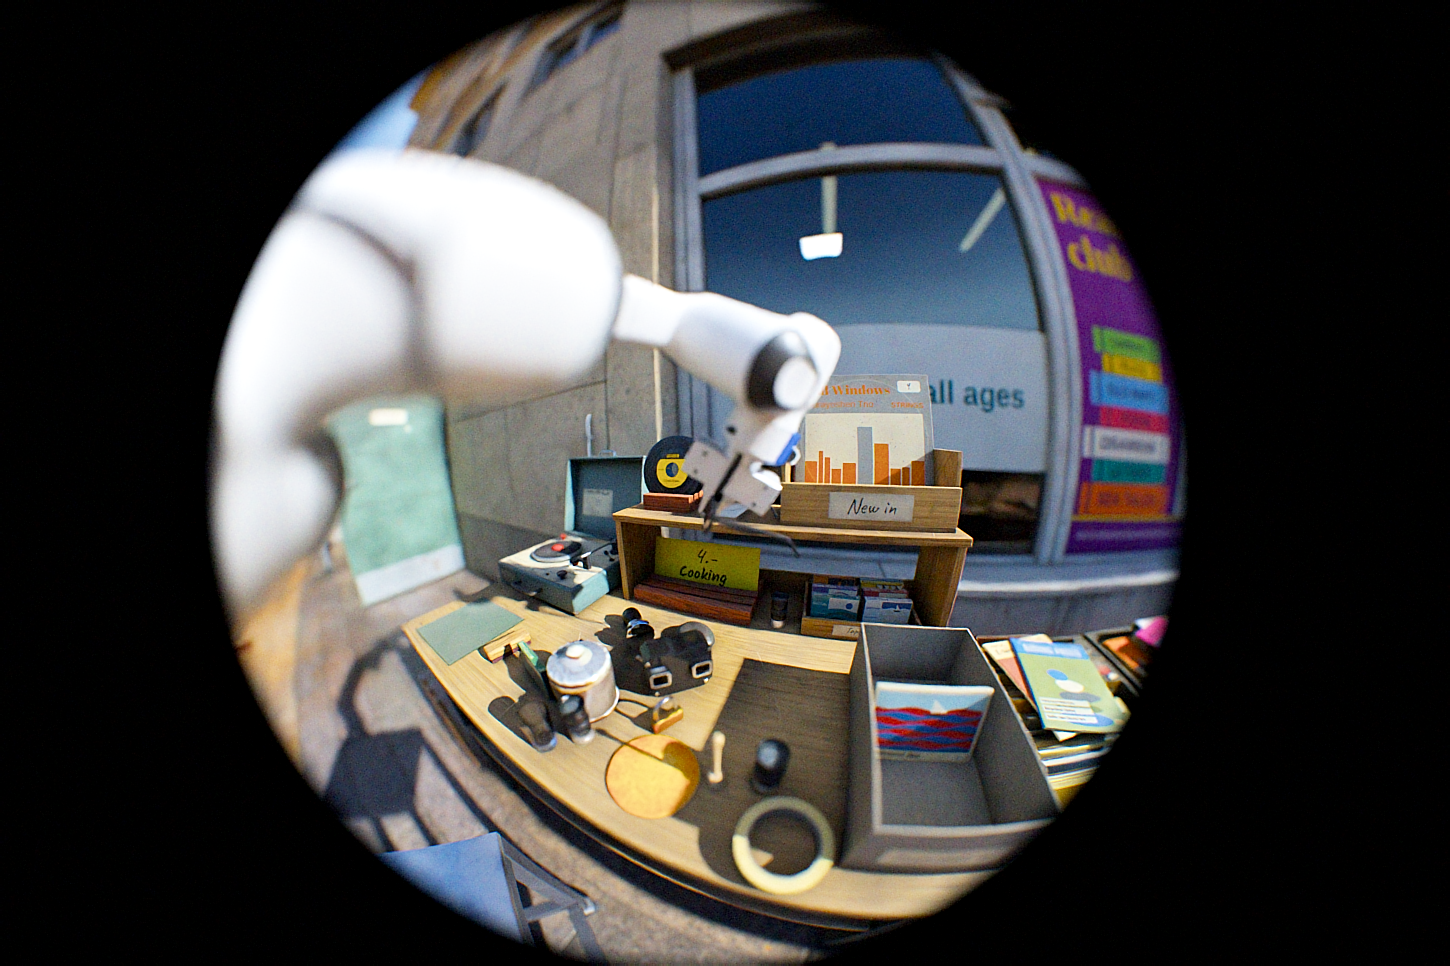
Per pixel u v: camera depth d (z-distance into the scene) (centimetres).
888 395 54.2
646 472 73.2
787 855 15.2
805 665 44.5
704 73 96.9
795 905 10.1
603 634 55.7
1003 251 216.0
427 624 49.4
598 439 135.9
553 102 117.8
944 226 218.4
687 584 71.2
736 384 24.8
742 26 58.7
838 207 237.4
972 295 297.5
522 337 9.3
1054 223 48.5
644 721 34.5
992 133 44.3
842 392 58.4
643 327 24.8
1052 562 73.8
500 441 174.0
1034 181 44.1
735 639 53.9
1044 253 54.5
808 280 404.8
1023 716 25.2
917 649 34.9
